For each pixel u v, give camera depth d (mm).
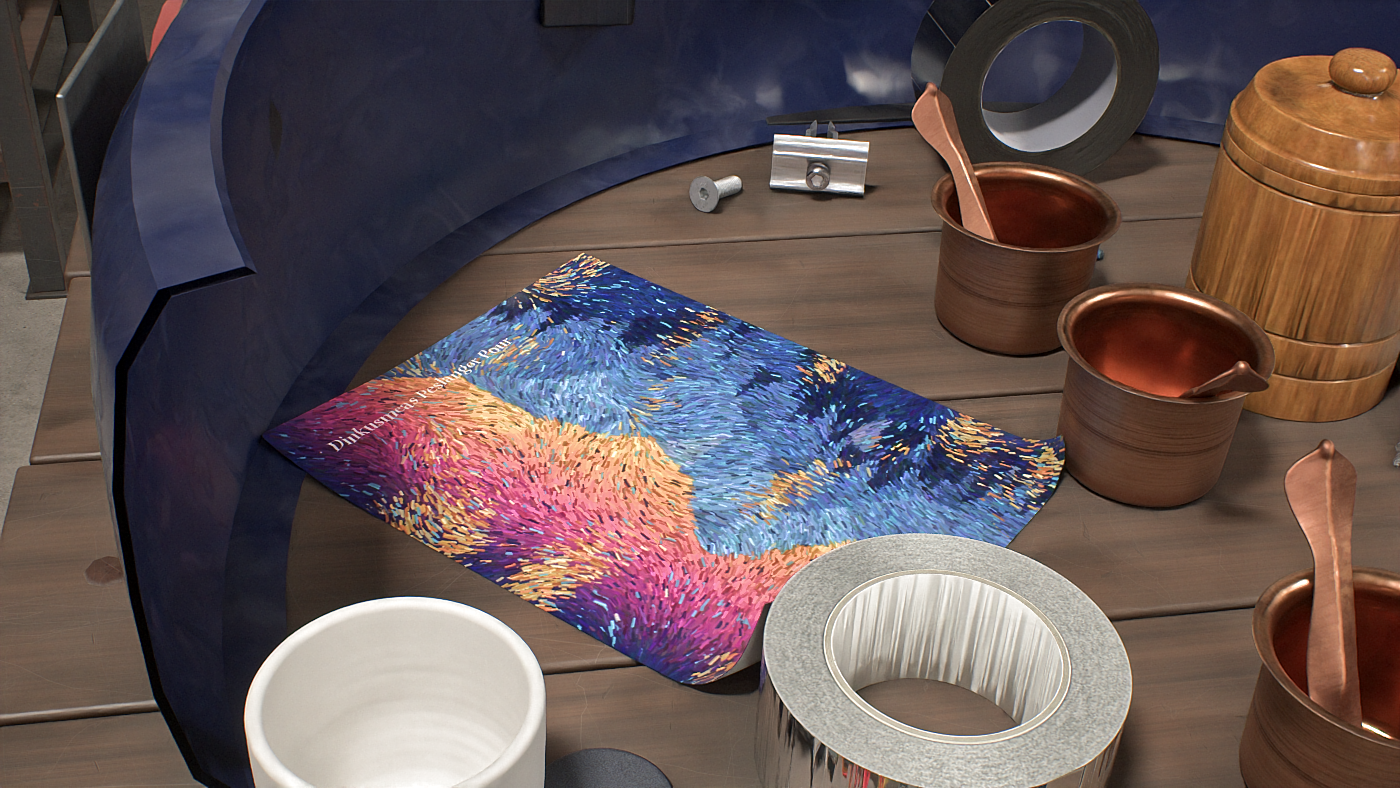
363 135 805
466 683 547
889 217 903
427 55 829
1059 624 573
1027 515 700
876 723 532
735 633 635
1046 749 526
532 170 904
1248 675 629
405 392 752
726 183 904
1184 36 998
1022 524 695
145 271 448
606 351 786
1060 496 712
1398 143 690
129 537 485
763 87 982
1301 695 531
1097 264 872
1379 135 697
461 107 862
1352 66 708
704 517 690
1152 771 588
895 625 602
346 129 791
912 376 781
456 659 542
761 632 592
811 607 575
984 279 776
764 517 691
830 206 910
